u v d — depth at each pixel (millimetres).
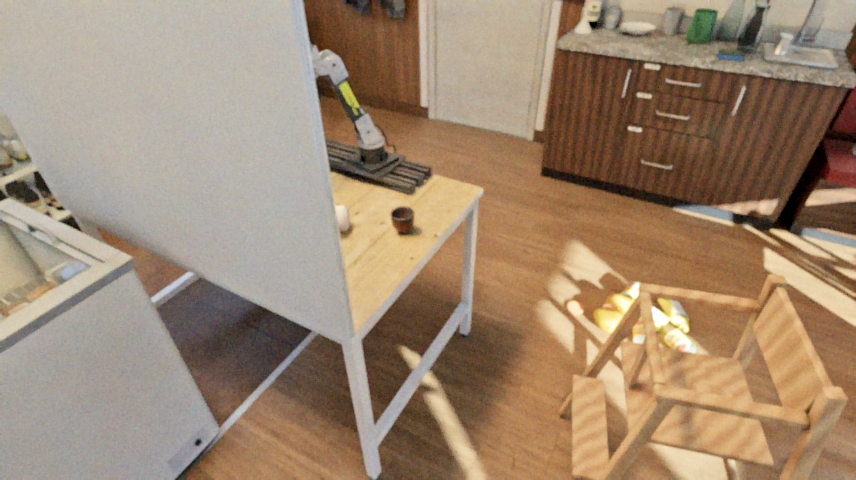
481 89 3641
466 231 1763
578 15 3013
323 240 959
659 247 2613
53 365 1130
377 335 2143
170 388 1469
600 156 2913
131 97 1021
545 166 3136
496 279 2426
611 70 2611
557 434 1757
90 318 1177
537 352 2057
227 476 1650
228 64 811
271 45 738
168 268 2526
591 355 2040
